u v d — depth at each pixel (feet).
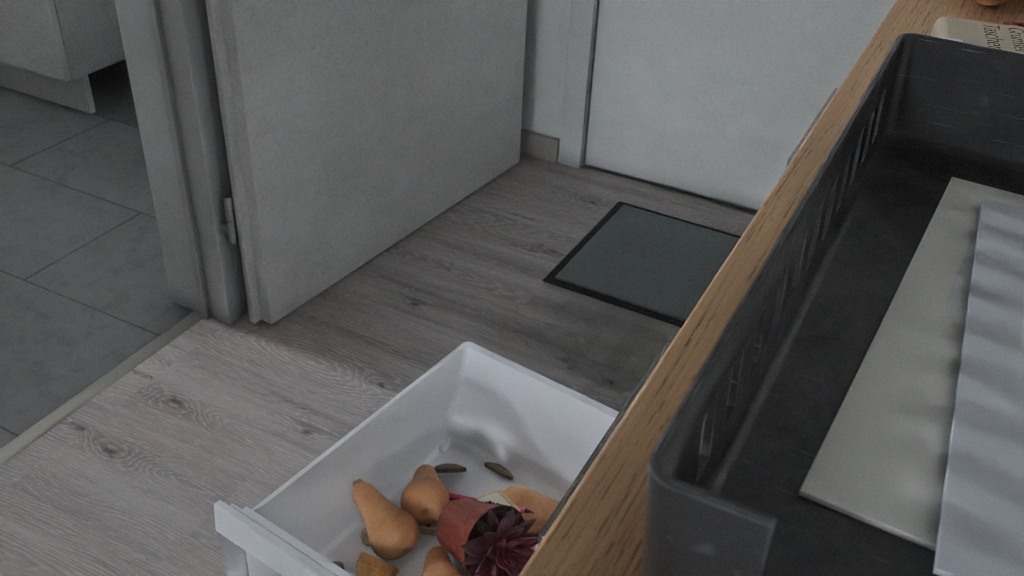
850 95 1.743
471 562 4.112
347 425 5.186
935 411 1.012
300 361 5.605
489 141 7.213
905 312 1.157
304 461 4.954
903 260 1.266
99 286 6.124
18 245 6.465
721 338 0.831
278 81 5.183
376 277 6.340
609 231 6.896
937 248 1.281
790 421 1.000
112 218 6.796
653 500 0.712
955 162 1.509
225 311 5.815
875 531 0.883
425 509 4.452
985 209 1.344
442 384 4.894
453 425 5.023
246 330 5.821
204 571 4.368
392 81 6.000
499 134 7.299
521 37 7.086
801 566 0.846
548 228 6.942
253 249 5.581
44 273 6.214
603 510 0.907
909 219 1.356
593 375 5.614
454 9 6.281
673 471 0.758
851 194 1.372
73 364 5.496
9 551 4.412
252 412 5.236
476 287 6.297
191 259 5.720
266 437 5.085
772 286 0.961
